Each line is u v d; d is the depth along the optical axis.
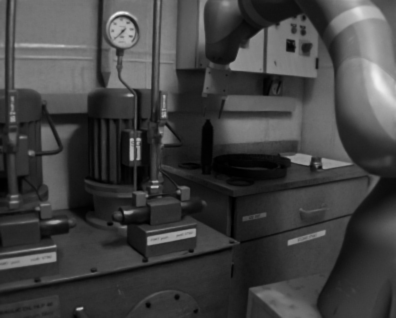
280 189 1.286
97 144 1.169
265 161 1.477
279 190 1.301
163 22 1.469
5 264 0.807
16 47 1.205
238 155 1.636
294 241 1.383
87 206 1.408
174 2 1.478
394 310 0.622
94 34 1.338
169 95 1.481
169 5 1.469
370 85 0.615
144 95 1.144
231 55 1.200
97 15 1.331
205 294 1.102
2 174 0.920
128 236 1.081
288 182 1.301
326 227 1.473
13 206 0.882
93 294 0.917
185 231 1.047
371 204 0.699
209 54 1.208
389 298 0.633
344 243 0.723
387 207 0.668
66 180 1.373
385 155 0.592
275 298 0.794
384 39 0.673
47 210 0.888
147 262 0.971
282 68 1.609
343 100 0.651
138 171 1.174
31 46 1.231
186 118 1.593
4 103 0.938
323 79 1.806
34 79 1.256
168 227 1.022
